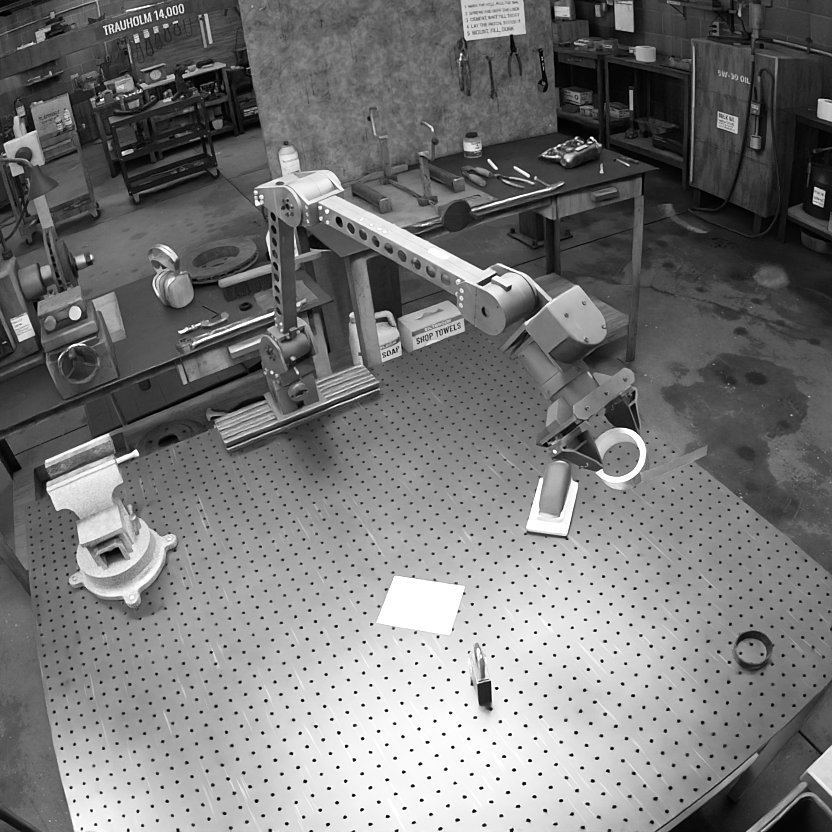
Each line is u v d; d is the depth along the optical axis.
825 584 0.948
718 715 0.810
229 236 4.639
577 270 3.665
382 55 2.306
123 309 2.152
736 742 0.769
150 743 0.858
